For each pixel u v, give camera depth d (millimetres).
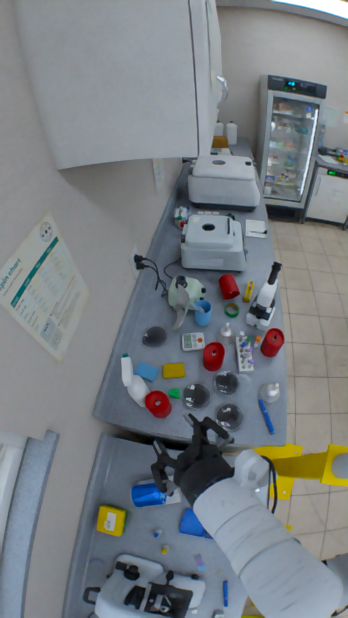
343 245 2552
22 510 333
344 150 2290
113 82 283
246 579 110
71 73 265
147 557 527
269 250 1237
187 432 729
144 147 379
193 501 222
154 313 1042
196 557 521
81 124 348
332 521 942
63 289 525
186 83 277
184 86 281
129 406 798
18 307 384
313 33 1271
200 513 204
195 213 1505
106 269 742
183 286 996
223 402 783
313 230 2753
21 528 302
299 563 100
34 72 254
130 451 797
